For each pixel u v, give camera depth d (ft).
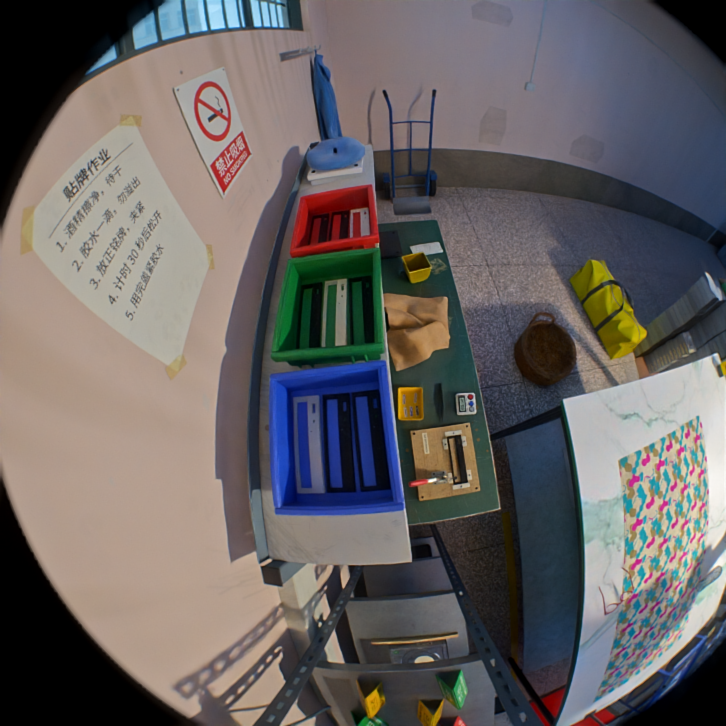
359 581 3.000
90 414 0.370
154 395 0.715
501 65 3.987
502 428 5.103
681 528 1.556
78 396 0.327
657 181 6.688
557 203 8.301
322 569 1.967
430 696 0.612
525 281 6.597
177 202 0.798
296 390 1.288
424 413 2.637
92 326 0.408
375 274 1.361
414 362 2.803
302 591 1.217
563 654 2.205
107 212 0.385
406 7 2.329
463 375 2.798
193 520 0.744
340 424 1.212
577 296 6.466
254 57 0.937
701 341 3.844
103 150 0.233
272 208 1.975
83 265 0.330
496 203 7.993
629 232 8.049
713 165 4.125
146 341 0.687
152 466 0.617
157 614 0.258
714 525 1.383
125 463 0.482
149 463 0.606
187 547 0.632
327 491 1.084
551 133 6.000
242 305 1.532
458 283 6.510
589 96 4.268
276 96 1.596
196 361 1.031
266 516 1.040
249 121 1.276
